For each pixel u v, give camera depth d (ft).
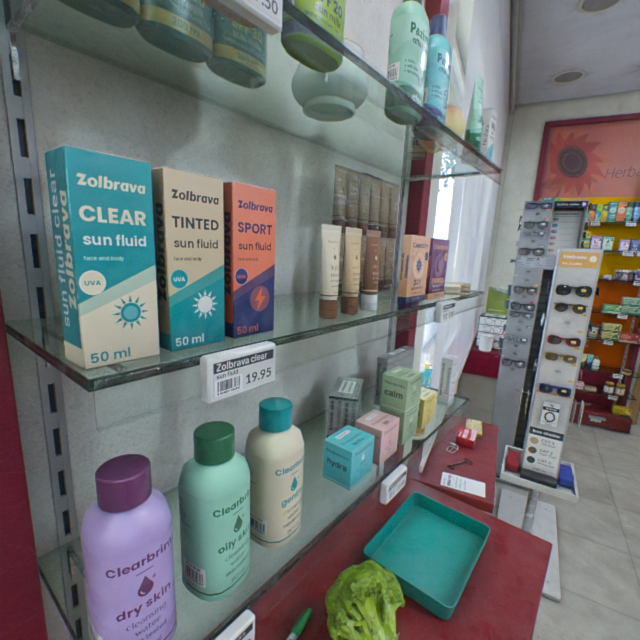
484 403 9.976
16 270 1.104
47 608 1.331
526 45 8.272
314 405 2.430
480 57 4.085
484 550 2.664
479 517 2.997
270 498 1.298
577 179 11.202
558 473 6.169
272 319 1.121
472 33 3.387
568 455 9.562
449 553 2.611
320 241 2.200
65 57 1.111
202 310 0.916
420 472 4.261
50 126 1.110
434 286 2.085
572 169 11.218
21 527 1.117
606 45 8.131
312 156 2.025
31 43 1.046
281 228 1.931
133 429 1.475
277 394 2.123
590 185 11.082
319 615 2.138
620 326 10.689
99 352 0.738
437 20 1.724
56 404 1.245
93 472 1.379
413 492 3.271
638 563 6.231
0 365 1.013
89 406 1.330
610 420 11.024
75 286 0.691
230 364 0.869
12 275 1.098
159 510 0.941
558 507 7.543
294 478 1.339
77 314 0.704
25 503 1.115
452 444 4.921
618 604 5.468
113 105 1.232
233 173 1.644
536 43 8.177
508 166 11.952
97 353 0.735
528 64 9.081
